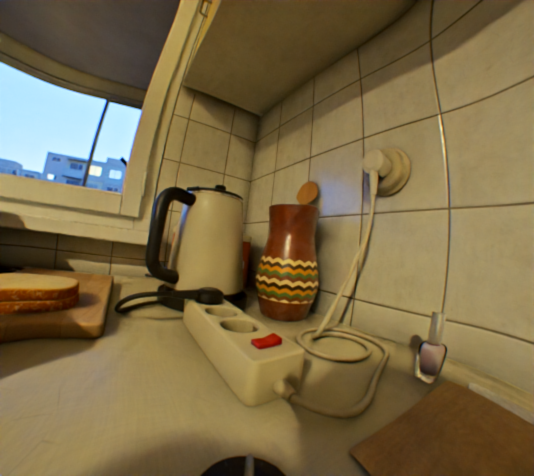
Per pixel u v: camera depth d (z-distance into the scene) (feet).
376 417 0.425
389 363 0.720
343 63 1.445
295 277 1.158
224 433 0.367
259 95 2.110
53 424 0.311
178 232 1.288
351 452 0.322
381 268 1.084
